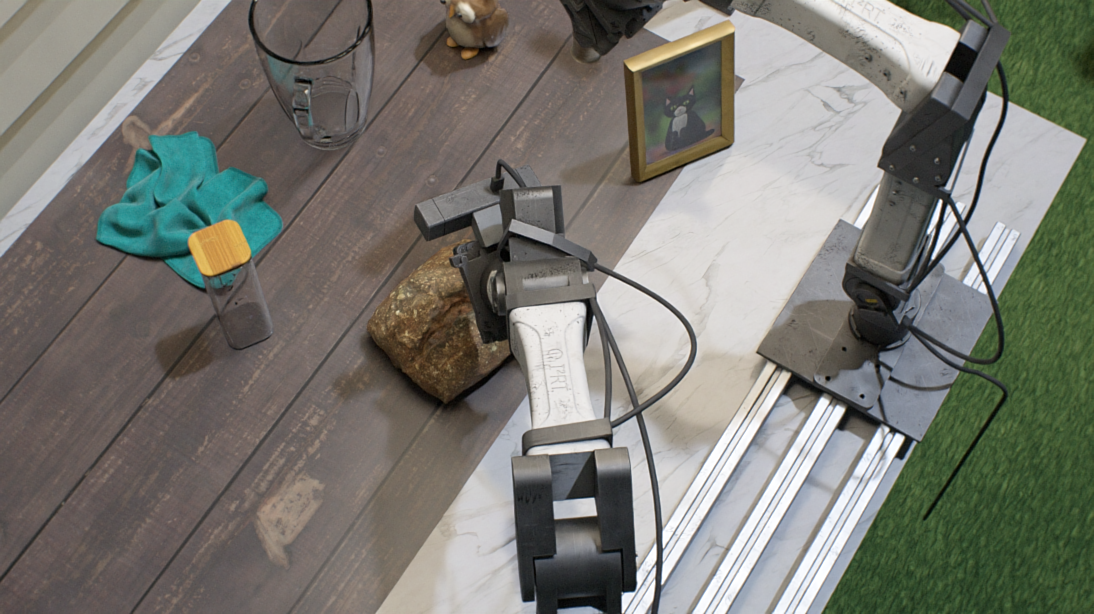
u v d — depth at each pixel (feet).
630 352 5.799
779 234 6.028
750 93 6.324
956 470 6.262
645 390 5.729
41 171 6.963
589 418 4.123
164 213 5.903
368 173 6.146
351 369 5.762
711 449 5.624
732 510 5.520
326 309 5.874
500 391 5.723
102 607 5.354
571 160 6.174
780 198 6.101
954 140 4.440
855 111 6.286
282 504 5.524
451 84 6.338
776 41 6.442
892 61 4.368
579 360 4.284
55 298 5.893
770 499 5.434
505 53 6.408
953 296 5.773
